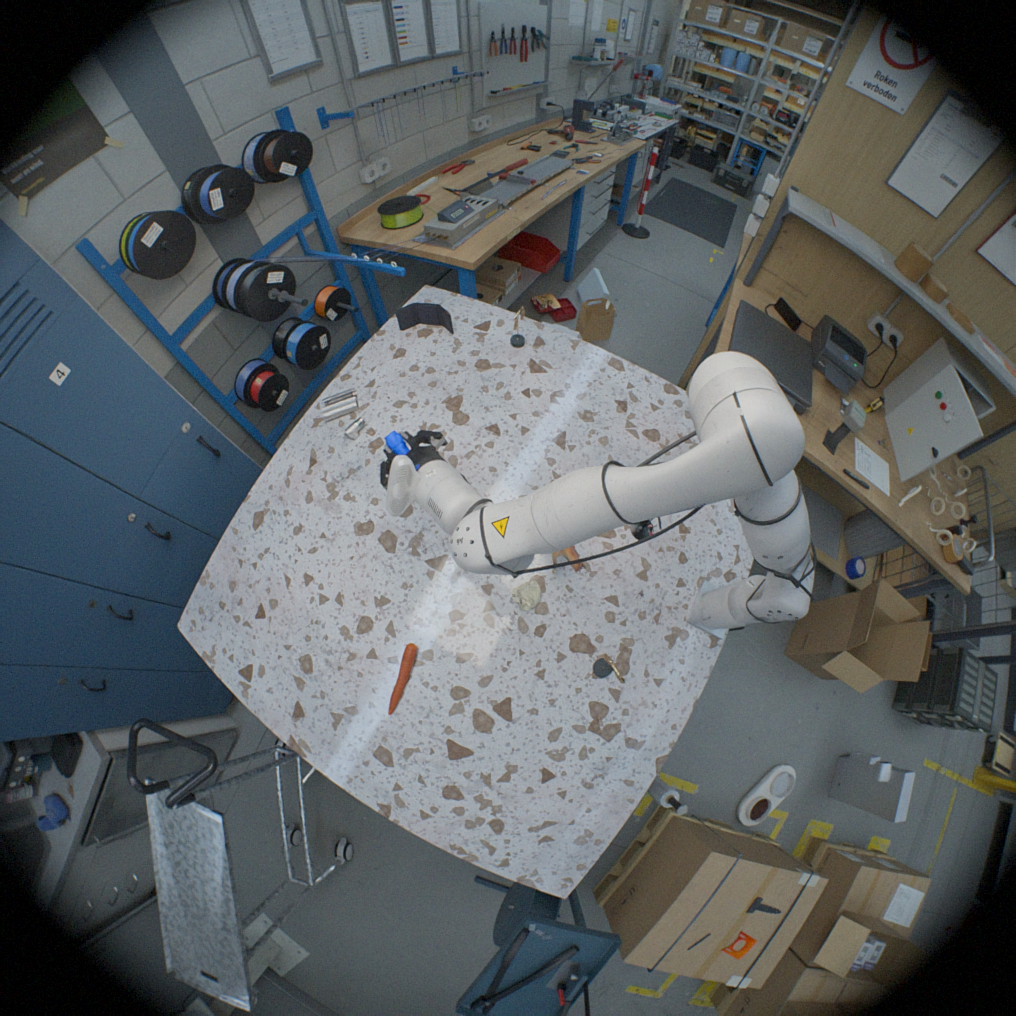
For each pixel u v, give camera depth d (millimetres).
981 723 880
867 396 1074
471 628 810
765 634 1634
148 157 476
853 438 1000
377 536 878
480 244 1276
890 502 917
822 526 1566
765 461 254
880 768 993
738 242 2820
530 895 864
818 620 1450
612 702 752
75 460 481
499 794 682
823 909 789
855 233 700
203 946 421
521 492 913
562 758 711
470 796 679
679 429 973
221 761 1318
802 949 708
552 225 2121
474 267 1260
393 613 819
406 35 768
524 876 600
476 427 972
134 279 674
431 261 1355
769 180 823
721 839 1025
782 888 743
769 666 1576
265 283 899
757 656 1598
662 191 3130
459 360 1047
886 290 828
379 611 820
